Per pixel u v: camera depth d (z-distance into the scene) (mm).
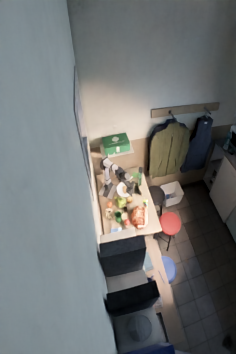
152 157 2274
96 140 2106
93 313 420
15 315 106
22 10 198
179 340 1220
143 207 1997
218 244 2444
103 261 892
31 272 153
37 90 264
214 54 1658
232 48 1626
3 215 125
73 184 515
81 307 314
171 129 2026
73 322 240
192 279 2184
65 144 478
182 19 1384
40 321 142
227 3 1290
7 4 148
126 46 1487
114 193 2217
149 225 1926
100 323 491
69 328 215
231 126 2309
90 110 1840
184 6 1303
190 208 2875
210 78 1850
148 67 1661
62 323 195
